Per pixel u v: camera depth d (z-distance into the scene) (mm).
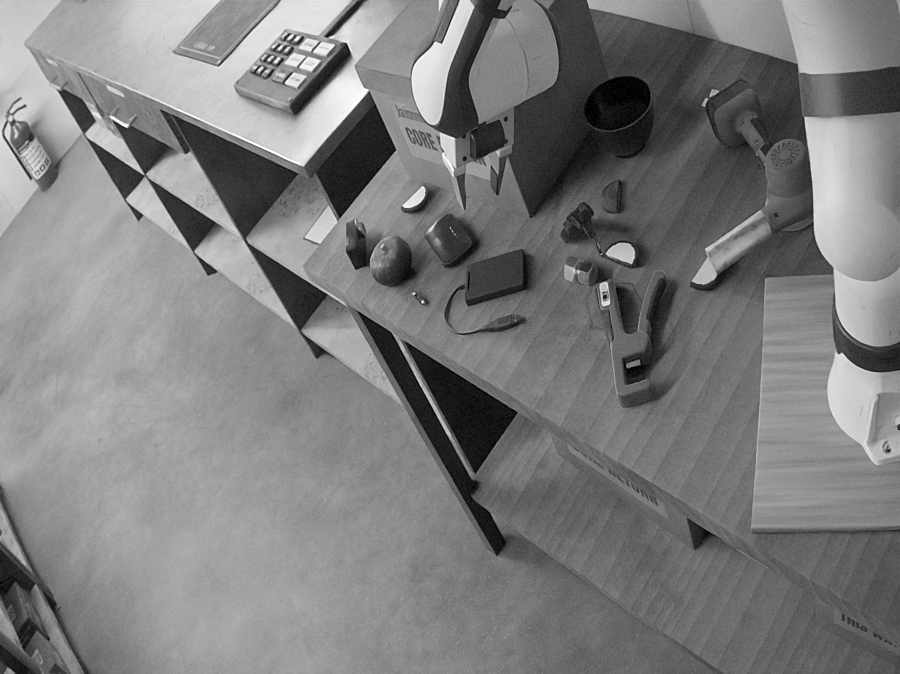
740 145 1350
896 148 693
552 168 1446
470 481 2040
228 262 3122
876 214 696
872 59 667
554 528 1918
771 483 1015
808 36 686
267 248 2444
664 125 1440
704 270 1225
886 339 880
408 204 1555
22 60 4297
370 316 1493
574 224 1308
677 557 1766
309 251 2358
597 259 1334
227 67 2082
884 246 705
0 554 2490
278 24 2099
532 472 2019
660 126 1442
